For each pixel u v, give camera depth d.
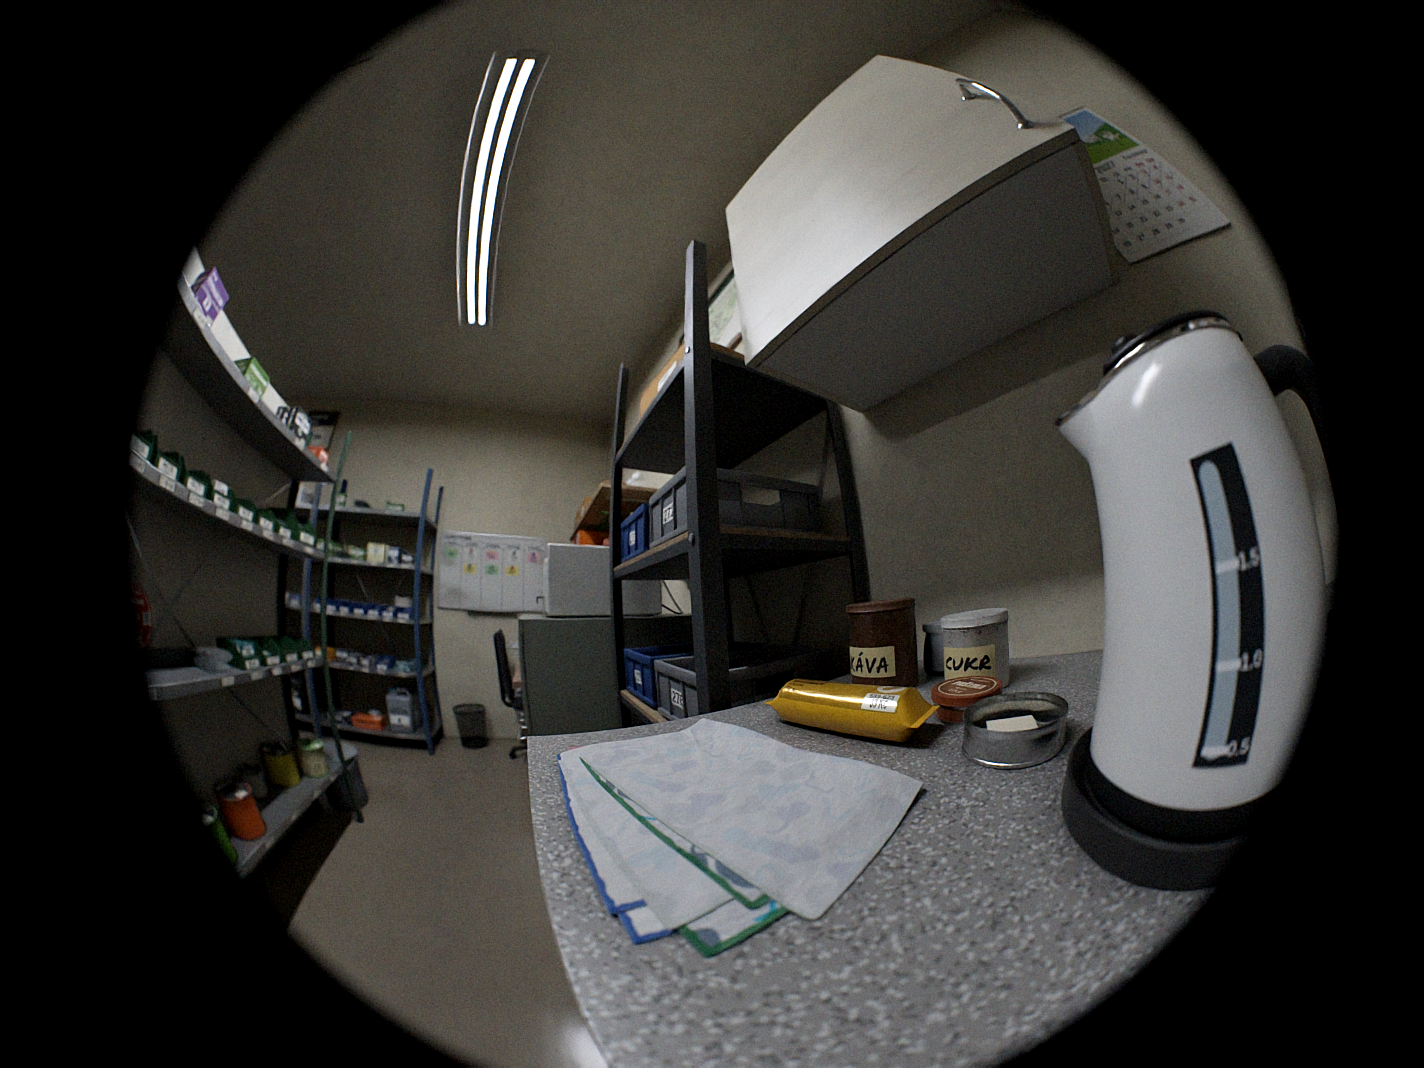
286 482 0.618
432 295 1.203
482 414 2.419
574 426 2.879
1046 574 0.366
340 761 0.559
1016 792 0.115
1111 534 0.096
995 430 0.444
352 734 1.135
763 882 0.095
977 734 0.172
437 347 1.607
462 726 1.651
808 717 0.299
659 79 0.476
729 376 0.625
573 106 0.515
